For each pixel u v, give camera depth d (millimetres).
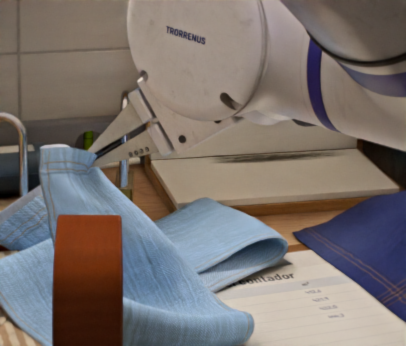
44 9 1234
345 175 1220
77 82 1274
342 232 1100
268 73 616
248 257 1038
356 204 1154
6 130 1224
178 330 869
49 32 1245
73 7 1242
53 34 1247
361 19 480
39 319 926
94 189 949
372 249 1048
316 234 1111
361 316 963
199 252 1032
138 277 953
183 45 637
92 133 1263
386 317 963
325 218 1163
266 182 1193
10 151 1165
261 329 937
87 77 1275
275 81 621
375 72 527
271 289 1004
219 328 884
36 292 944
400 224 1051
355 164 1252
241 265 1025
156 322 866
